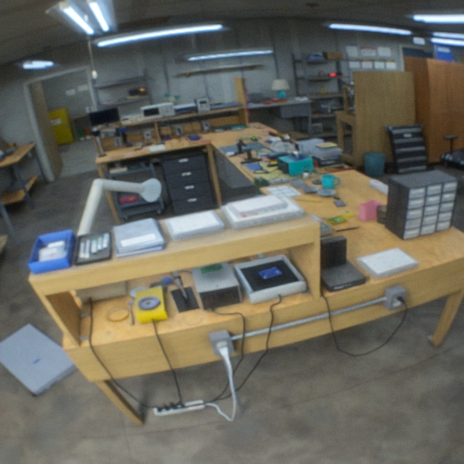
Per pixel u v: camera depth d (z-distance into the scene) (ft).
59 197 16.495
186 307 4.573
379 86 13.309
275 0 10.375
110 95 17.375
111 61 16.312
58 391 6.312
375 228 5.898
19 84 15.502
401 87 13.519
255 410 5.784
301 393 6.028
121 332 4.265
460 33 9.815
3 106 15.900
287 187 7.768
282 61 18.418
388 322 7.383
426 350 6.462
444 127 14.186
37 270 3.447
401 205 5.261
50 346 7.412
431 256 5.003
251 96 18.302
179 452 4.990
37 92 17.419
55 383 6.503
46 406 5.892
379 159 14.278
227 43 17.187
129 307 4.699
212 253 3.746
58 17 3.822
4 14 5.146
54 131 27.135
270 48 16.097
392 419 5.121
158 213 13.313
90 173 19.347
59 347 7.381
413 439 4.573
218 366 6.848
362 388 5.918
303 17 16.905
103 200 15.386
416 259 4.988
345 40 18.288
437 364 6.063
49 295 3.690
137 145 12.736
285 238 3.862
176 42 16.553
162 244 3.696
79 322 4.425
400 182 5.152
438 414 4.943
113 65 16.472
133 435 5.347
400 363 6.298
